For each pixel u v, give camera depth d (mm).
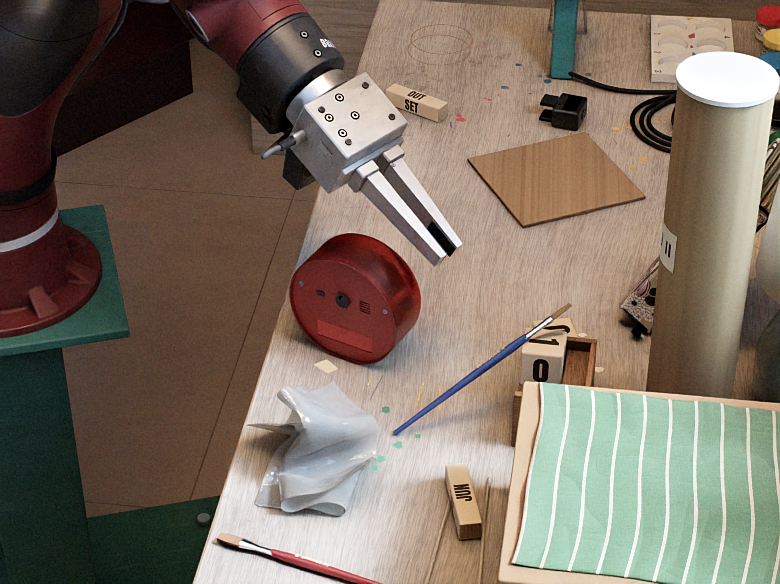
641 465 1327
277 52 1535
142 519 2488
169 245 3043
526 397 1395
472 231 1771
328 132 1516
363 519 1444
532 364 1513
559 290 1691
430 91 1991
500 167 1856
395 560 1406
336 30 3098
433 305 1673
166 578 2397
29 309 1859
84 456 2613
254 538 1427
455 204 1810
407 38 2090
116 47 3255
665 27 2102
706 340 1429
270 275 2971
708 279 1393
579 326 1647
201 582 1388
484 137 1913
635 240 1757
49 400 1967
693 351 1437
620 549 1260
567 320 1594
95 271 1913
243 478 1483
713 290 1400
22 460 2007
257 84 1552
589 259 1732
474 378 1517
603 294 1686
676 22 2102
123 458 2609
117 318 1863
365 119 1534
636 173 1854
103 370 2773
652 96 1980
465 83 2005
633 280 1704
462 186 1836
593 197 1810
